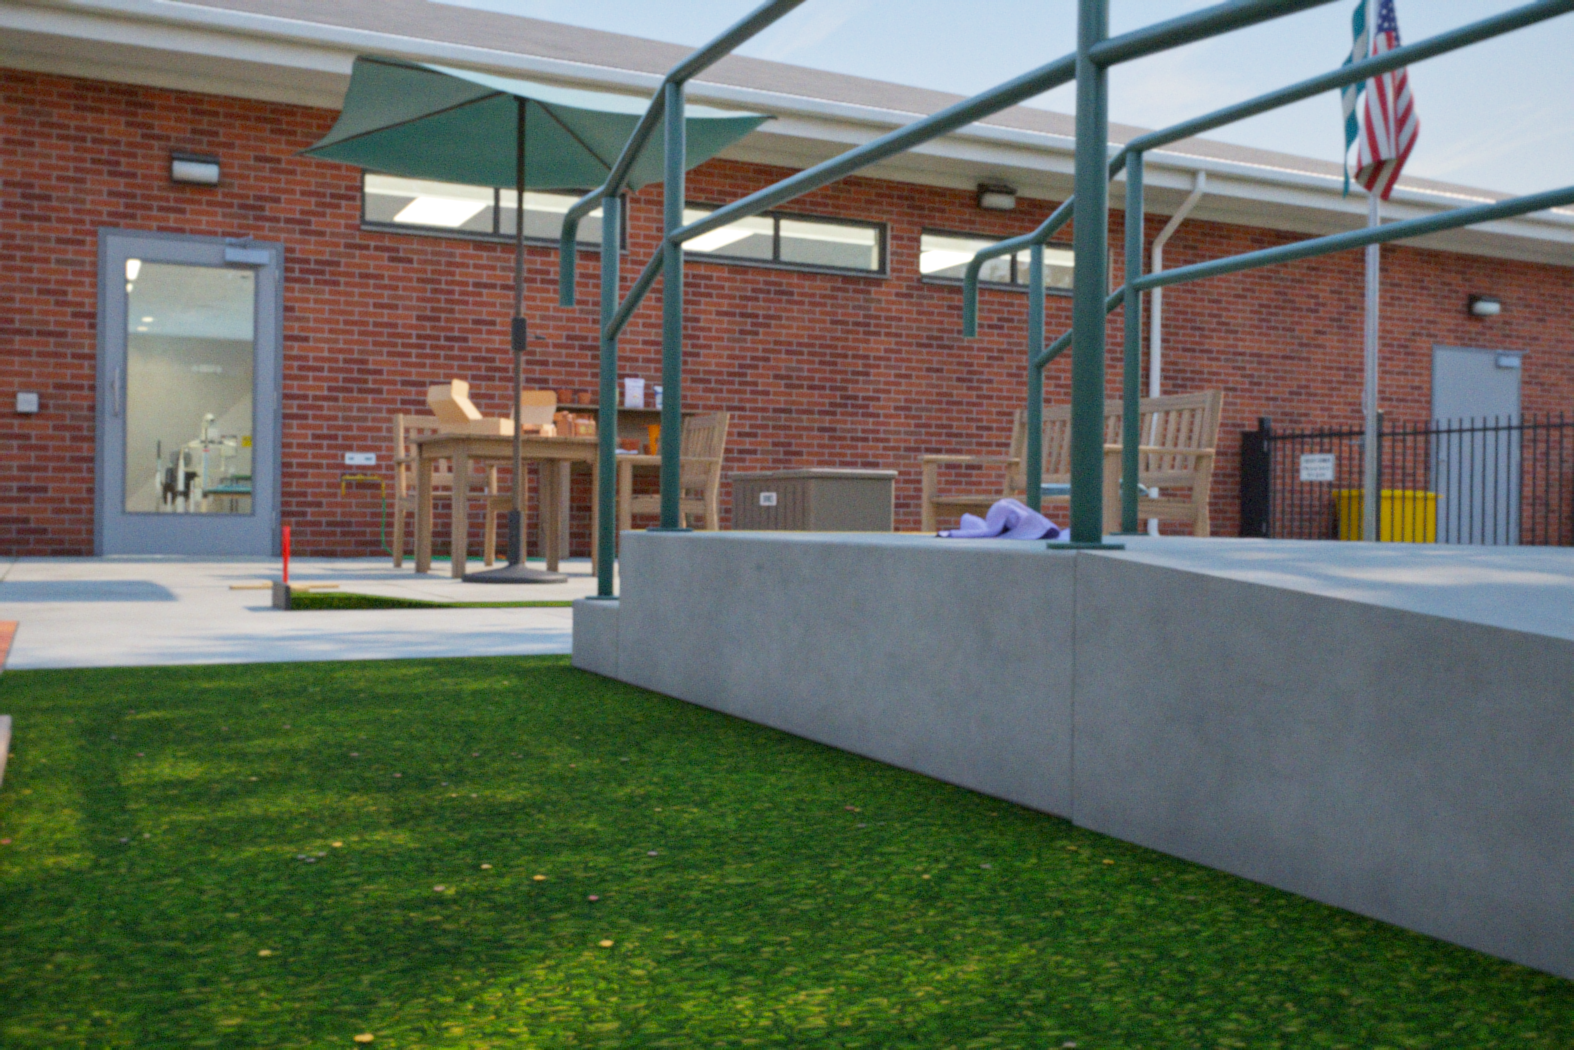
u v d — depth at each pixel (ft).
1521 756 3.764
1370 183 35.554
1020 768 5.715
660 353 38.280
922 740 6.363
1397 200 46.855
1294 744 4.454
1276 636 4.524
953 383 42.117
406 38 33.193
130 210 32.849
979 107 6.242
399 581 23.262
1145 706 5.064
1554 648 3.685
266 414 34.090
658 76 35.789
